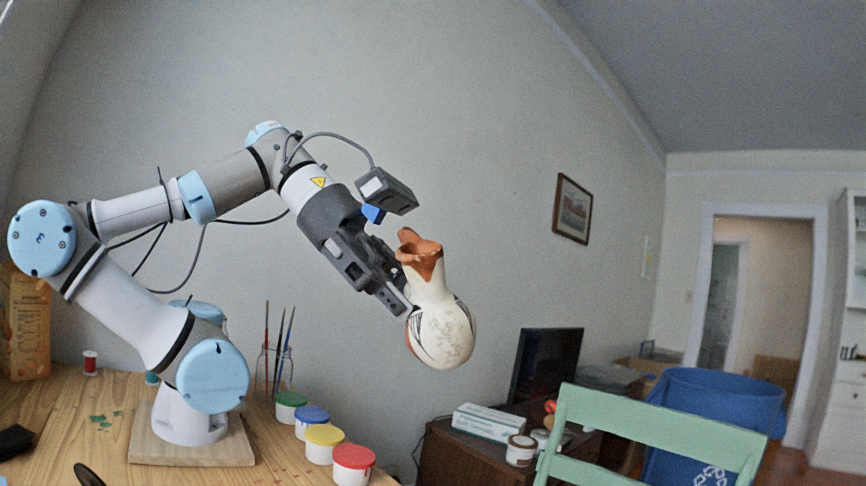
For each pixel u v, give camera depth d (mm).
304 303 906
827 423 1491
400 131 1079
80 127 504
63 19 400
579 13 1769
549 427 1200
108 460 305
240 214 781
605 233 2175
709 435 432
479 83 1306
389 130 1052
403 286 431
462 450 1046
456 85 1226
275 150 395
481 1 1295
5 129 332
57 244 223
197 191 333
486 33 1323
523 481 867
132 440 352
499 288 1450
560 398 638
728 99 2074
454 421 1156
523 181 1522
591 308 2097
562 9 1761
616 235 2318
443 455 1097
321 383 944
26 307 364
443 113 1192
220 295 756
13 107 338
